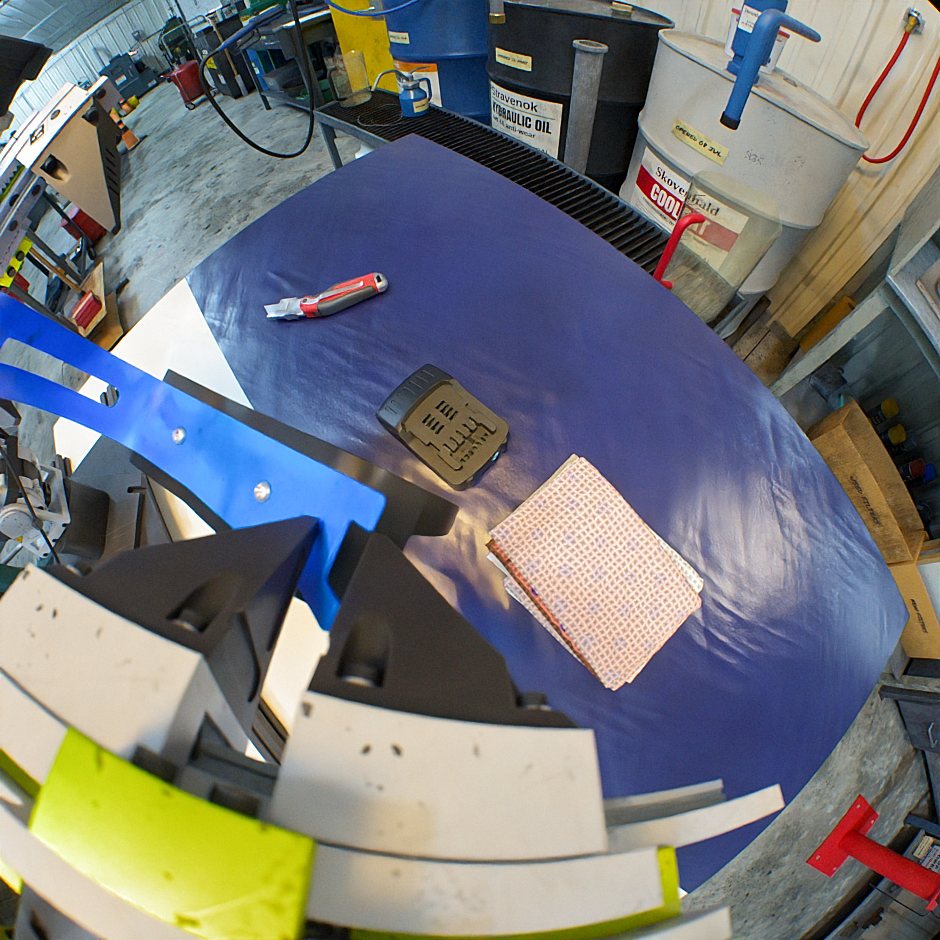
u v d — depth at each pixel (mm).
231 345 455
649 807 51
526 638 346
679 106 534
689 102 503
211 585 64
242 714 61
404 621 72
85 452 439
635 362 410
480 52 891
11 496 206
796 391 1071
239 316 467
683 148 616
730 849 248
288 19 1183
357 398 418
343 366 430
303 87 1780
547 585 332
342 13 1001
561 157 992
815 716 284
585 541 339
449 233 476
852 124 375
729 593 339
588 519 344
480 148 857
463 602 358
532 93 791
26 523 230
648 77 670
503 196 493
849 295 830
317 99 1112
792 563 339
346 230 494
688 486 371
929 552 641
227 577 68
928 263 387
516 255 459
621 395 401
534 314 433
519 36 620
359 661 62
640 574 328
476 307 439
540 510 359
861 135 359
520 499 380
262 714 319
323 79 1837
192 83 2349
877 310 453
